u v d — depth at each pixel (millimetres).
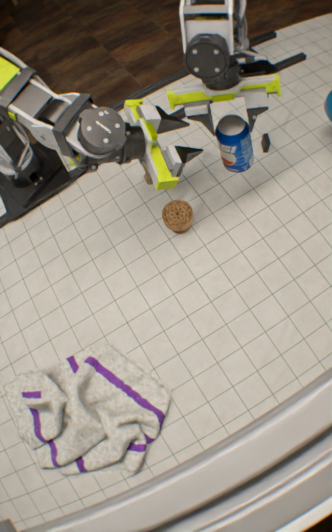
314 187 843
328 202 824
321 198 830
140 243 855
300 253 792
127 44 2238
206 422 698
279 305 760
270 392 701
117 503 120
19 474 699
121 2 2478
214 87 567
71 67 2234
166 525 121
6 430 740
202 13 446
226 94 570
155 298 804
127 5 2445
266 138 863
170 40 2192
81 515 126
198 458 144
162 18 2306
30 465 705
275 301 764
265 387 706
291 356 719
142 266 834
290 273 780
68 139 514
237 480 117
